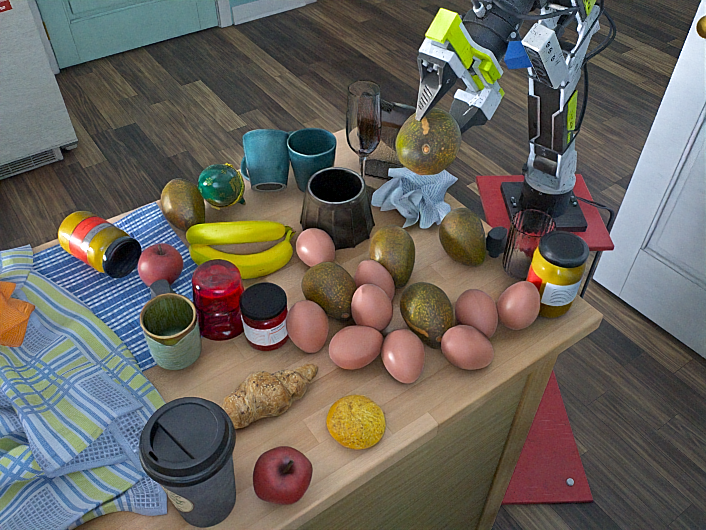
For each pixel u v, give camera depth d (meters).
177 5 3.448
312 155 1.086
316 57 3.412
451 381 0.874
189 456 0.640
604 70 3.323
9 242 2.383
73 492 0.754
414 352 0.845
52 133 2.587
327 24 3.695
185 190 1.052
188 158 2.762
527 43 0.658
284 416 0.835
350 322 0.948
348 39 3.562
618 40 3.565
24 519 0.721
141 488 0.753
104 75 3.268
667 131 1.772
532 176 1.212
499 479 1.252
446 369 0.888
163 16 3.439
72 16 3.189
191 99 3.106
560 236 0.902
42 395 0.815
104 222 0.998
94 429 0.775
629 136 2.893
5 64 2.333
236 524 0.734
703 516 1.658
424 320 0.880
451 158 0.720
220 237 0.995
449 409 0.843
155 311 0.863
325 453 0.798
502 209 1.280
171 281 0.965
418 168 0.704
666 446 1.799
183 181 1.064
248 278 1.003
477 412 0.963
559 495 1.684
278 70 3.311
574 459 1.757
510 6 0.702
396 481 0.937
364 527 0.975
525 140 2.868
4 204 2.539
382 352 0.865
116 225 1.093
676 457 1.775
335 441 0.809
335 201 1.109
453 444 0.987
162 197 1.058
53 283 0.974
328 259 0.985
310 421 0.830
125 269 0.996
